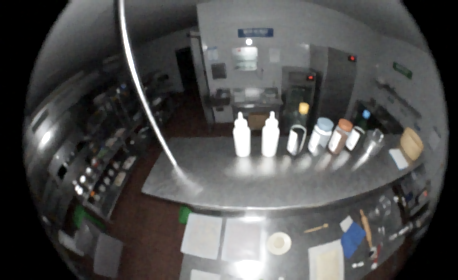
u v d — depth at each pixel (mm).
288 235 769
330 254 530
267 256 667
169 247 1251
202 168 564
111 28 1022
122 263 807
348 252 481
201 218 949
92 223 738
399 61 872
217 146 665
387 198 595
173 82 5704
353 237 563
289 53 2210
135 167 2444
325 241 645
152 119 430
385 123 1701
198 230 822
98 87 2922
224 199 445
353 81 1607
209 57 2425
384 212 557
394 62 1058
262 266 609
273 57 2313
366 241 465
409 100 853
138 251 1089
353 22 1305
